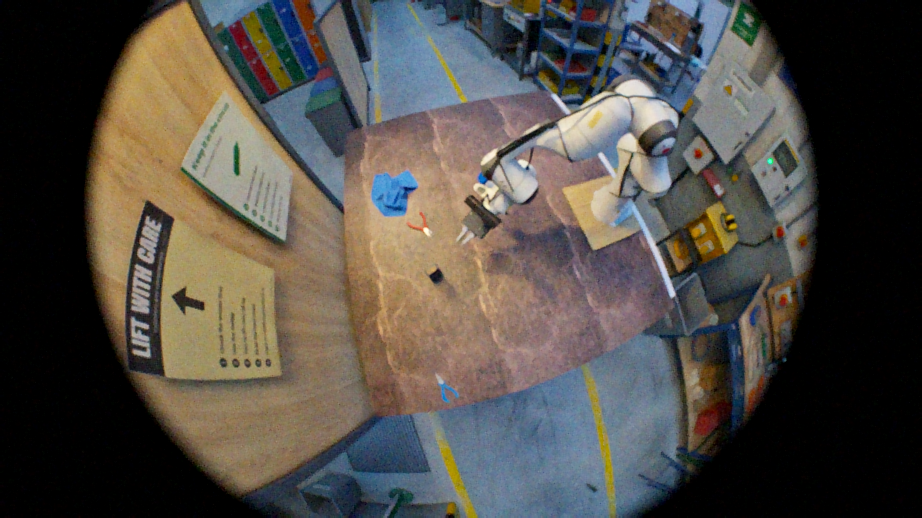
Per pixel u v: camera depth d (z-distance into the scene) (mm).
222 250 368
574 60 2235
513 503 749
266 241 571
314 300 737
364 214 1022
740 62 504
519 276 848
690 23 1532
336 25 1657
